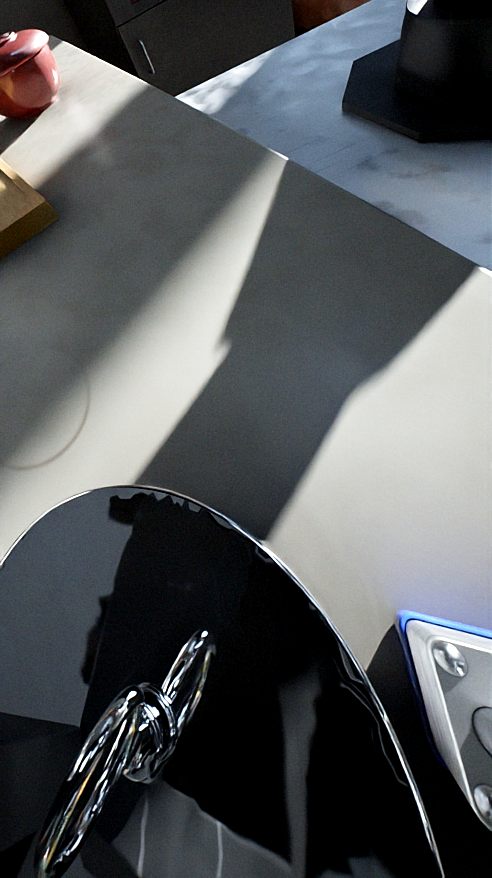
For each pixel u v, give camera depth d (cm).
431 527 9.1
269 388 13.2
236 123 40.8
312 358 13.2
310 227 17.0
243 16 124.7
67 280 22.0
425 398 10.9
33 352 19.4
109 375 16.5
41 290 22.4
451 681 5.6
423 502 9.4
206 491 11.9
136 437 14.1
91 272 21.6
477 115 26.4
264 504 11.0
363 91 33.8
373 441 10.8
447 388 10.8
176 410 14.2
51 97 42.6
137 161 27.4
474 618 7.8
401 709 7.4
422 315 12.5
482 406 10.2
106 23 125.8
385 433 10.8
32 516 13.7
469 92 26.8
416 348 11.9
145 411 14.7
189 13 120.4
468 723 5.3
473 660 5.7
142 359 16.3
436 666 5.8
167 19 120.3
